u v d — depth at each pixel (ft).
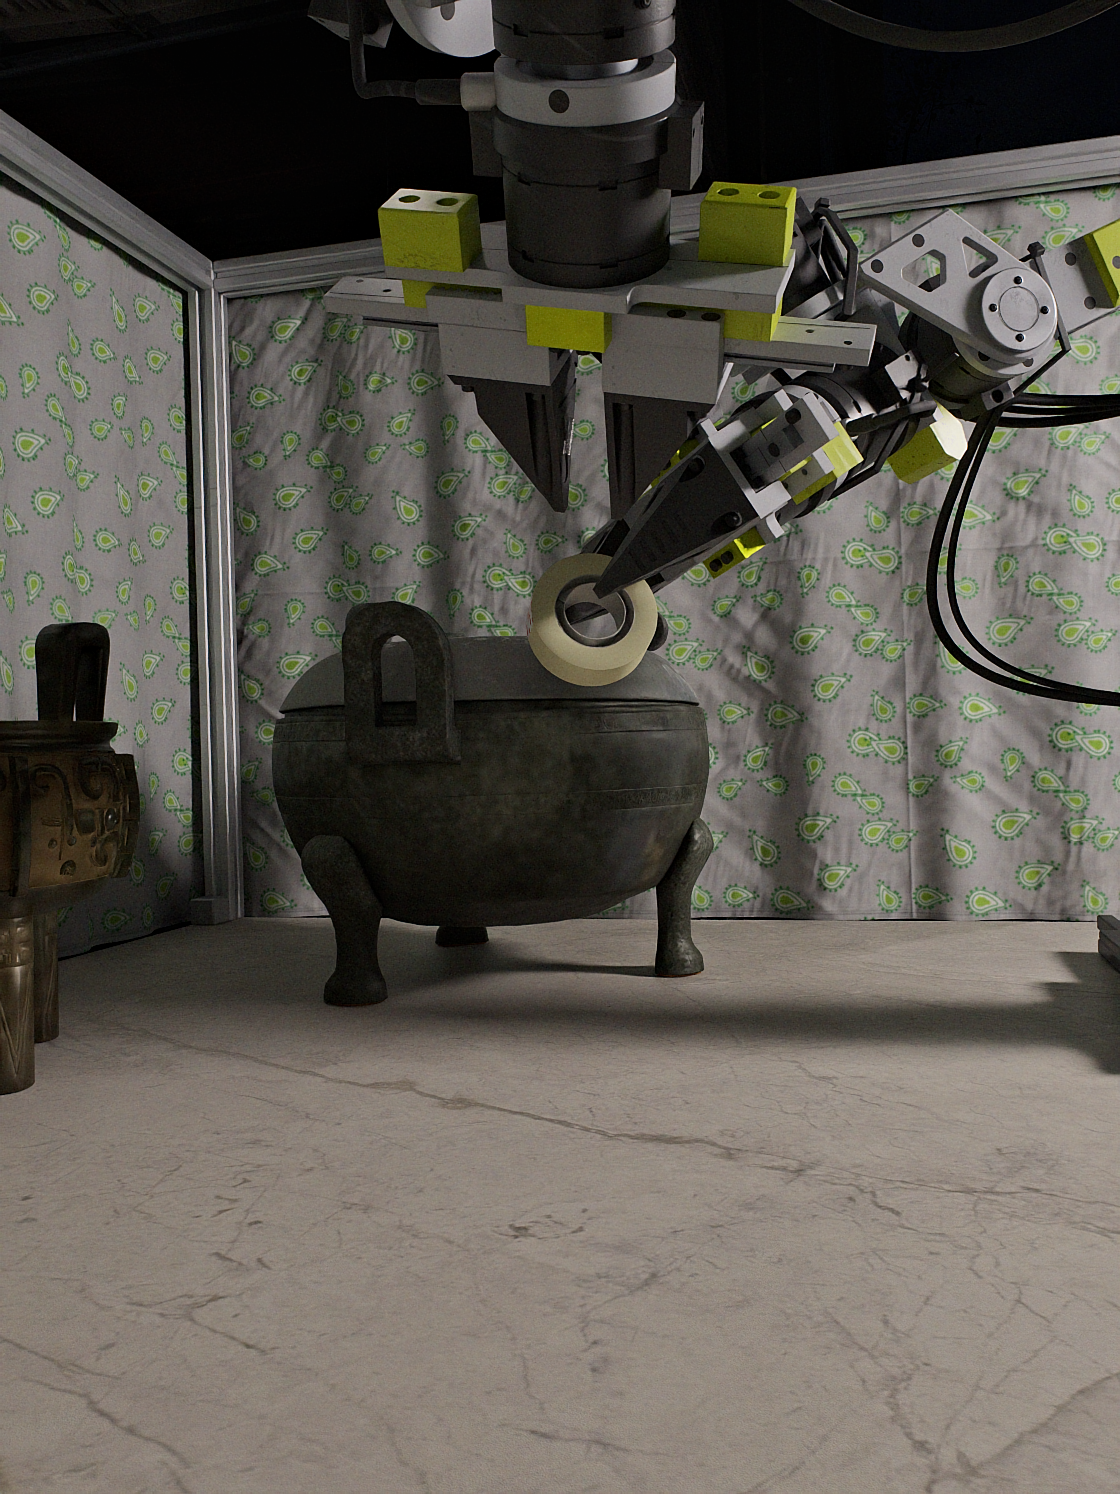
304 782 2.718
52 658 2.118
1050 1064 2.058
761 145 10.637
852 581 3.779
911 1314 1.183
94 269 3.748
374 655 2.522
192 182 17.072
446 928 3.467
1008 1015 2.424
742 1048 2.226
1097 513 3.611
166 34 12.564
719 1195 1.508
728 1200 1.491
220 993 2.890
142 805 3.900
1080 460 3.612
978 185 3.562
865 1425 0.994
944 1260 1.302
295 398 4.247
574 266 1.332
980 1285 1.240
